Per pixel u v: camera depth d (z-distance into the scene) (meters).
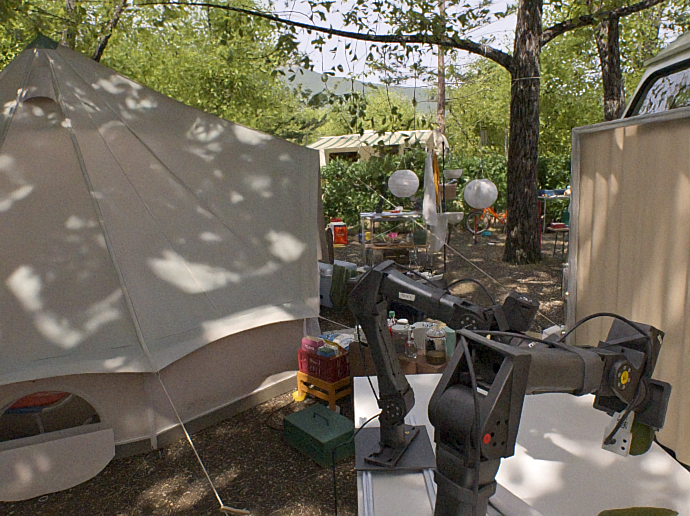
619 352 0.740
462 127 20.441
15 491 2.365
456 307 1.074
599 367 0.672
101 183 3.209
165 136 3.778
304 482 2.356
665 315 1.197
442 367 2.564
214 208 3.541
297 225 3.624
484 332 0.651
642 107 2.031
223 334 2.819
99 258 2.848
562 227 7.306
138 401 2.624
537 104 6.839
